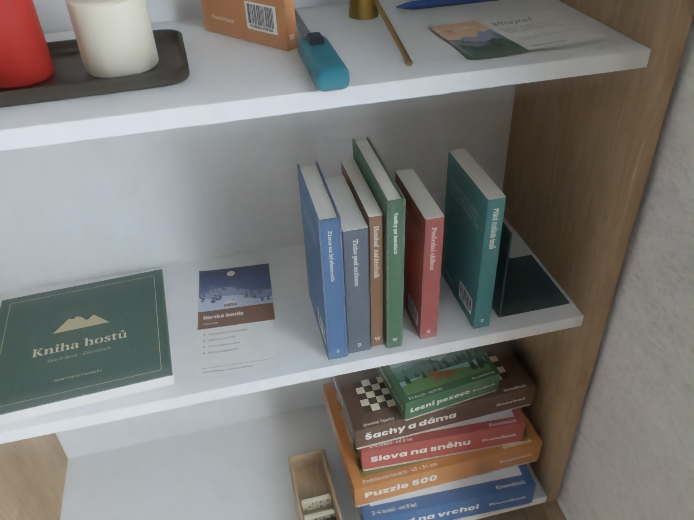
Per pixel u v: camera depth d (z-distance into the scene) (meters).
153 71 0.589
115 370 0.734
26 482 0.903
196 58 0.622
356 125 0.861
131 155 0.810
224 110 0.537
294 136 0.849
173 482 1.057
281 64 0.601
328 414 1.075
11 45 0.544
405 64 0.590
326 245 0.658
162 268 0.914
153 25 0.715
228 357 0.766
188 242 0.906
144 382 0.720
